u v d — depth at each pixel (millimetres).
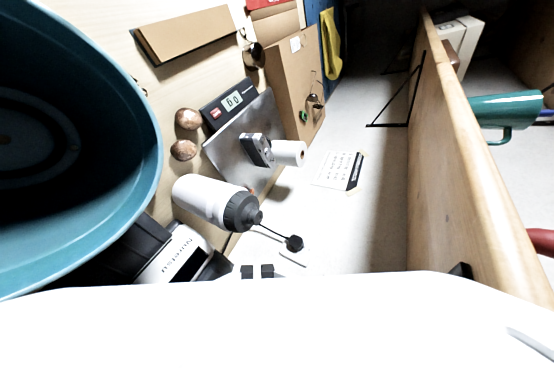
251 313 54
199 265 280
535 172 403
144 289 70
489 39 970
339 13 1019
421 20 756
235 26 380
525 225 338
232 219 228
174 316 53
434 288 67
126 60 249
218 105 370
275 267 115
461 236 156
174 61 303
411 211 372
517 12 733
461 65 593
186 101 330
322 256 414
